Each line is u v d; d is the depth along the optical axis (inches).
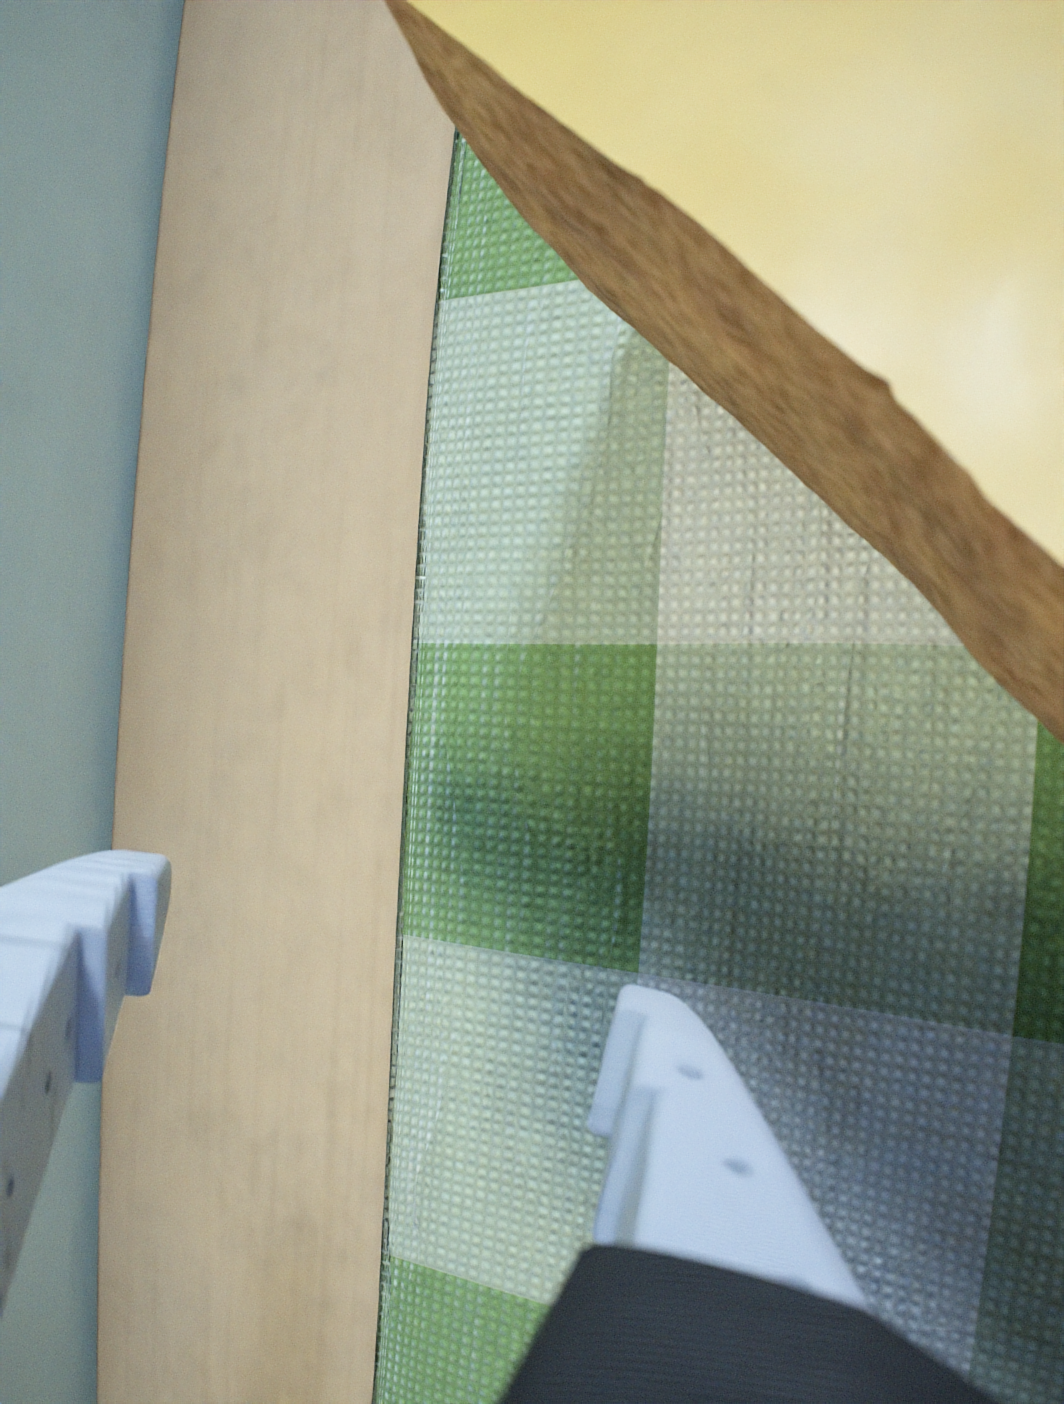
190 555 6.91
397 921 6.05
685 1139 2.92
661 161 2.77
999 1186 4.46
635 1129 3.18
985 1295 4.47
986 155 2.56
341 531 6.33
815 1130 4.86
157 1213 7.00
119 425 7.19
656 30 2.88
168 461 7.02
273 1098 6.52
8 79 6.28
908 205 2.57
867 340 2.51
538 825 5.58
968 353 2.44
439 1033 5.87
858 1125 4.76
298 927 6.44
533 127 3.11
